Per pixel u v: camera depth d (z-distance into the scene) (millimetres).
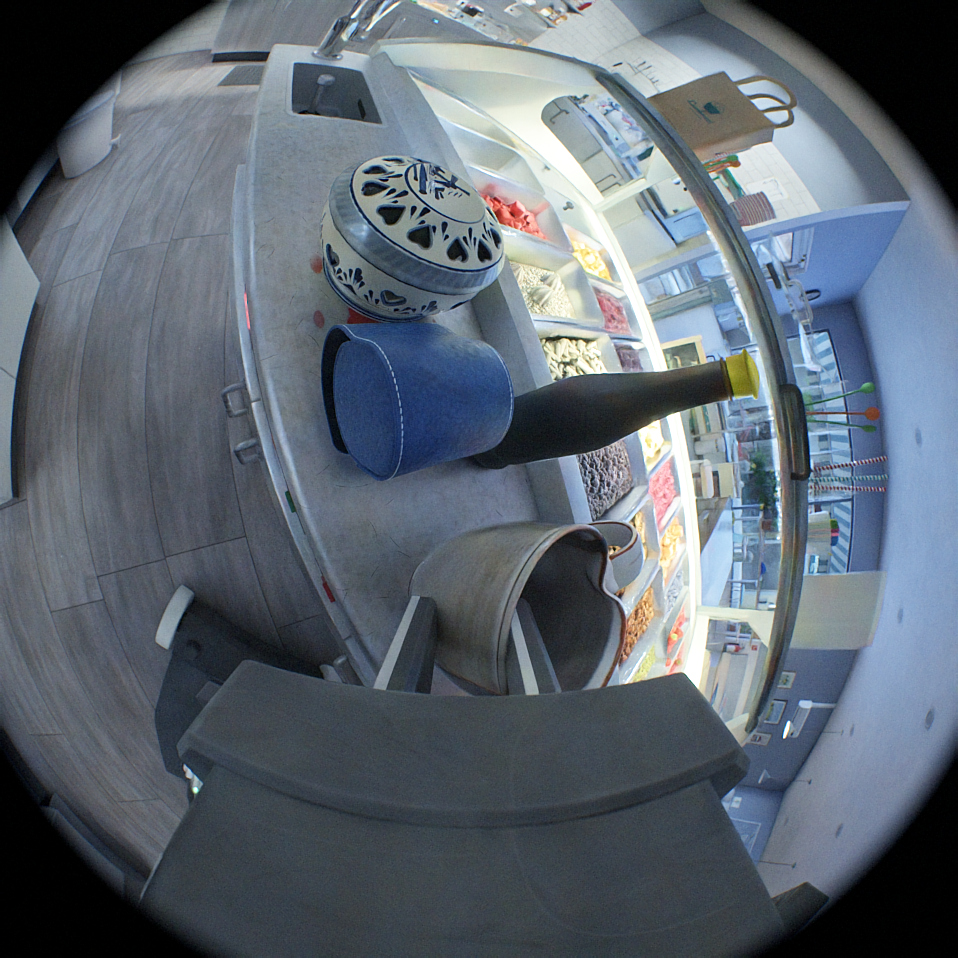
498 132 382
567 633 156
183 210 535
